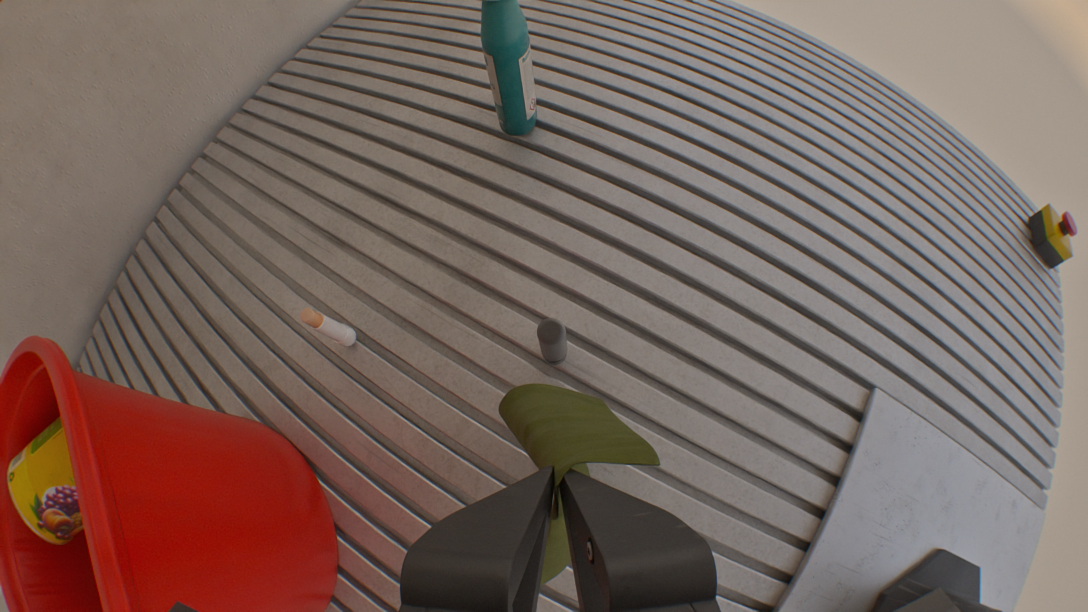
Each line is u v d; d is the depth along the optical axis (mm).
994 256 301
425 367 319
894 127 371
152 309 369
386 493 290
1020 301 278
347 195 384
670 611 54
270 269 379
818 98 390
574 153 376
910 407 267
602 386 304
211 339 346
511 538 71
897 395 273
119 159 349
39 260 274
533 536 85
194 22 342
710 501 278
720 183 354
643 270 331
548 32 449
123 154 352
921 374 275
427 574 59
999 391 254
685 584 56
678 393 308
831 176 350
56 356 106
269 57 493
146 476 128
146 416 159
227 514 172
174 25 317
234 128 474
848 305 309
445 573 59
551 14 465
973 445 241
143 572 97
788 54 419
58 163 257
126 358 351
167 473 144
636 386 301
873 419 262
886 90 395
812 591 223
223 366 335
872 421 261
